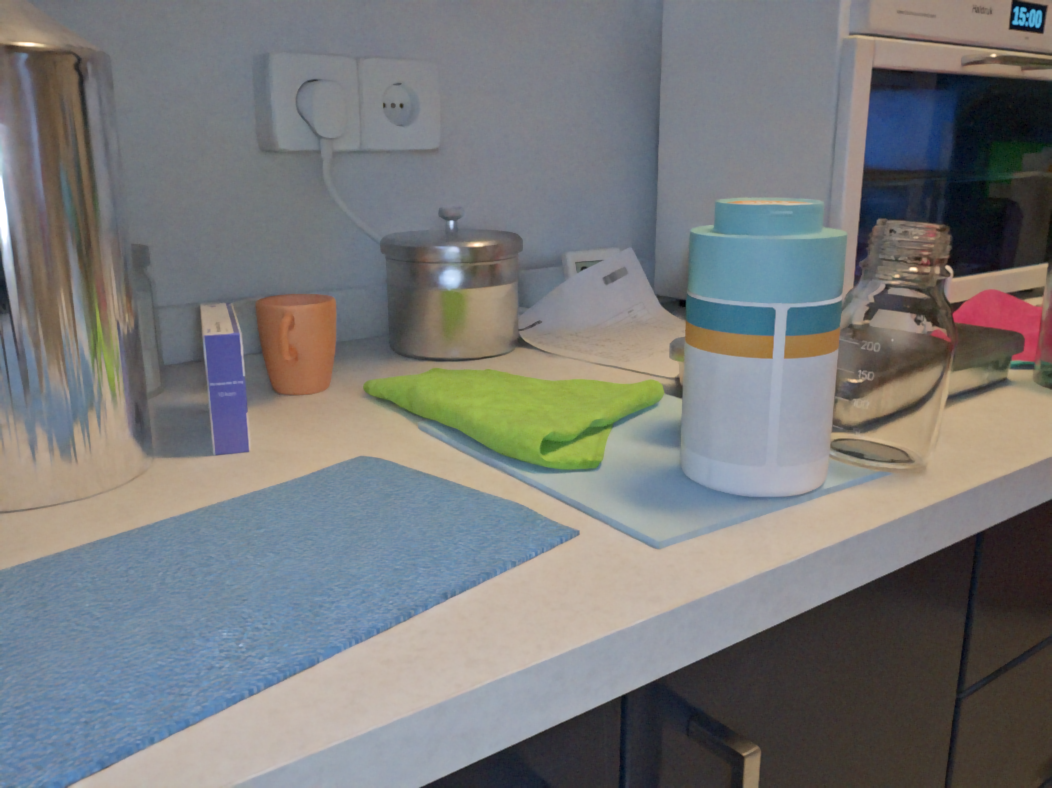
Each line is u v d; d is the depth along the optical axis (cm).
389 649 35.1
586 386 67.4
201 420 64.6
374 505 48.0
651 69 109.9
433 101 89.1
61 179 46.8
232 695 31.7
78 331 48.6
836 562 44.8
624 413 61.7
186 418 65.1
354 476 51.8
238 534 44.5
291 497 49.1
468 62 95.3
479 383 63.2
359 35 87.9
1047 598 67.2
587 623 37.0
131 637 35.0
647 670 38.0
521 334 92.6
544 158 103.3
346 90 83.8
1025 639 66.3
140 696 31.5
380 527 45.2
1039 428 62.0
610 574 41.2
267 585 39.1
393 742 31.0
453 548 42.9
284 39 83.8
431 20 91.9
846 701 53.5
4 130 44.6
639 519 46.2
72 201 47.4
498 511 46.6
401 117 89.4
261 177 85.1
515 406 59.6
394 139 87.5
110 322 50.4
